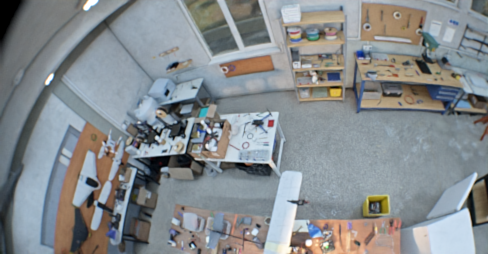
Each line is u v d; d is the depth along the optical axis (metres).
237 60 3.166
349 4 1.976
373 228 1.700
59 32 0.395
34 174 0.892
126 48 2.610
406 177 2.504
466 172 2.200
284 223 1.782
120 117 2.808
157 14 2.088
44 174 1.108
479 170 2.113
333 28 2.229
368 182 2.627
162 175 3.349
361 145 2.927
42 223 0.888
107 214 2.338
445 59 2.126
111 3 0.774
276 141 3.305
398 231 1.616
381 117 3.081
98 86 2.171
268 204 2.810
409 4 1.679
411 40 2.216
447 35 1.854
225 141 2.471
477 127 2.452
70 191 1.605
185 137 2.812
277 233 1.748
